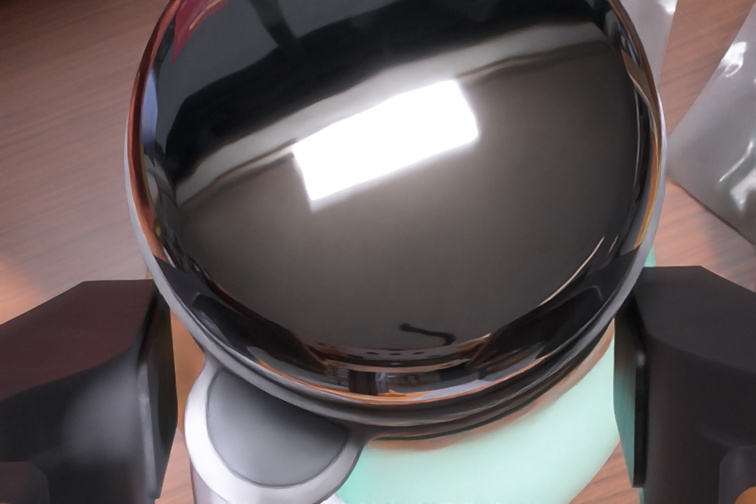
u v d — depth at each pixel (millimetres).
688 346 176
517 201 167
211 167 169
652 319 183
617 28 173
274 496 185
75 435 176
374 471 212
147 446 186
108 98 402
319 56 170
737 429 173
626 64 172
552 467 228
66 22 406
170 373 200
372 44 170
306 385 169
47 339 183
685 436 178
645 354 182
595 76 170
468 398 174
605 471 383
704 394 174
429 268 166
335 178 167
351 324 166
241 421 187
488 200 167
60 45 405
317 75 169
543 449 221
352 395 169
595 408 225
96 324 187
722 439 175
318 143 168
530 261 167
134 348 182
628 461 191
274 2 172
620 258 169
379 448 197
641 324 185
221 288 168
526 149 168
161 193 170
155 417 188
